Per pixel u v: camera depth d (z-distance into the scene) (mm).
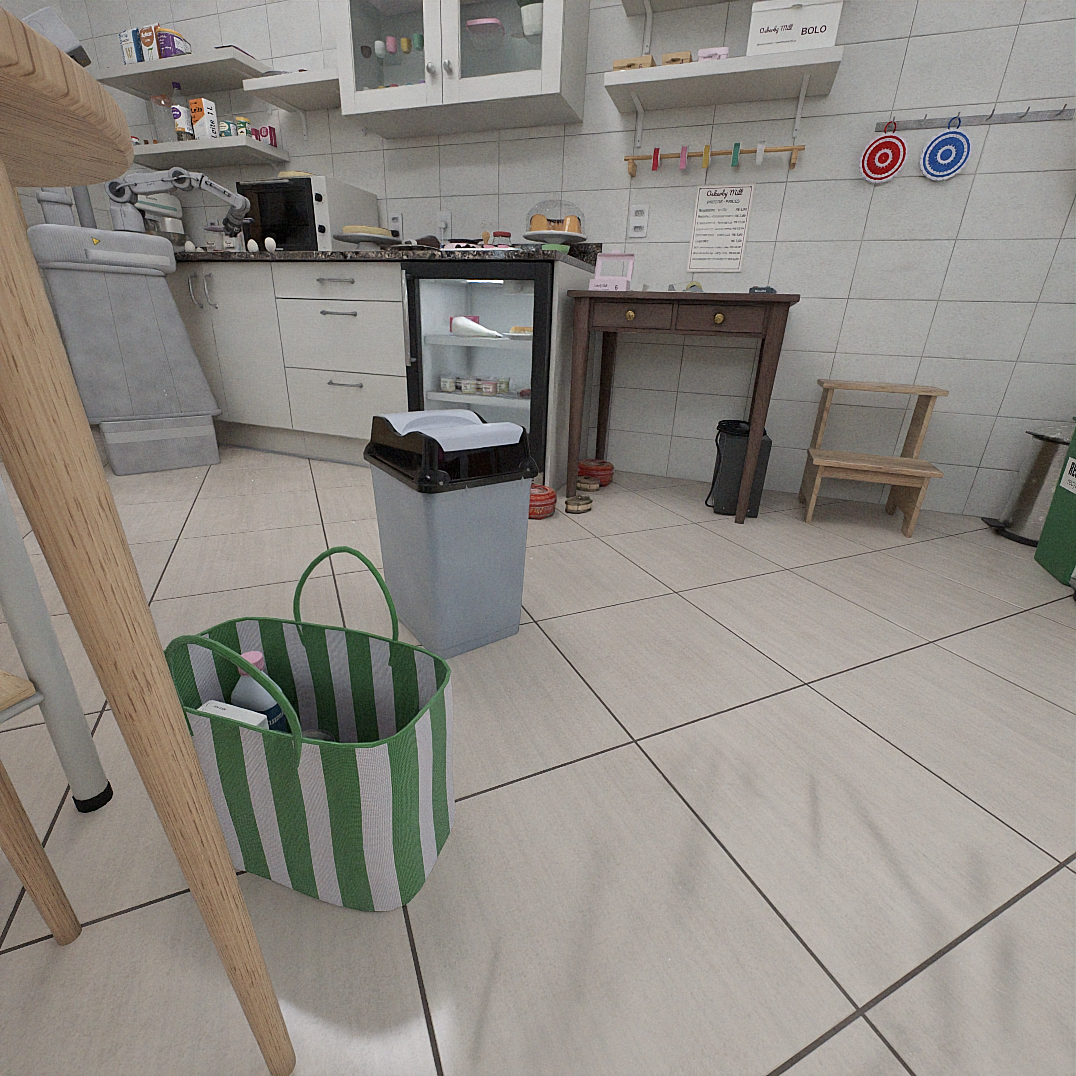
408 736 567
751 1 1866
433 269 1961
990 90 1735
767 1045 528
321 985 561
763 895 670
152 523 1745
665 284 2261
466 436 961
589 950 602
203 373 2370
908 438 2043
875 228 1955
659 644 1191
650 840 734
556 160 2249
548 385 2020
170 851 693
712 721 963
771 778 845
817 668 1128
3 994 543
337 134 2541
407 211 2547
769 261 2103
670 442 2476
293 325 2307
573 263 1976
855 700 1034
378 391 2267
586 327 1907
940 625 1318
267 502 1981
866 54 1809
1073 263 1802
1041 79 1687
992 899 675
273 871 650
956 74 1750
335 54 2421
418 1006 547
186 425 2318
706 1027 540
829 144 1921
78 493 263
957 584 1543
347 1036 522
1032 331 1897
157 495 2008
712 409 2363
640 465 2563
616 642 1192
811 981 582
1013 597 1478
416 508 995
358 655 746
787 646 1203
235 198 2173
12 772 800
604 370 2388
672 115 2055
